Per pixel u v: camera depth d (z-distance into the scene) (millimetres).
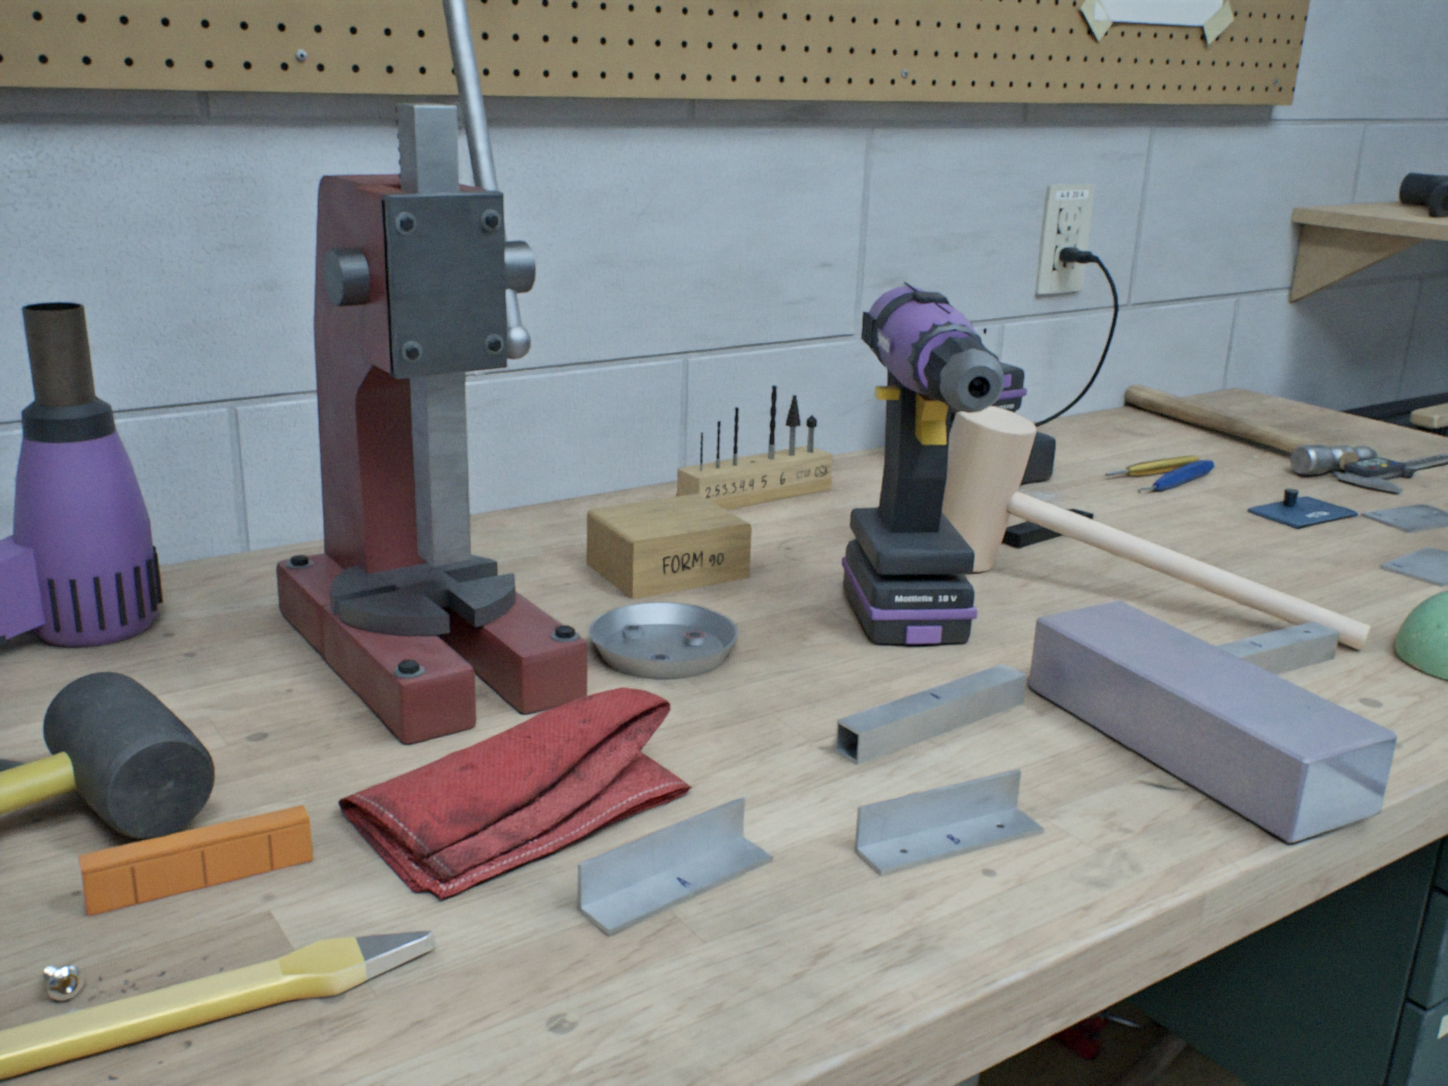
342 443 882
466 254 762
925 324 866
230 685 843
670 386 1249
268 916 623
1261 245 1682
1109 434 1490
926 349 853
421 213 740
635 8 1090
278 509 1074
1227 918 690
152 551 911
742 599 1003
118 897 623
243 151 981
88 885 614
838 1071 547
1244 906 696
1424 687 899
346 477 887
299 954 579
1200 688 766
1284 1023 1146
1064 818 727
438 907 633
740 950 610
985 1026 596
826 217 1292
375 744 778
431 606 836
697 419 1277
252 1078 526
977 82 1313
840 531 1155
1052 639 846
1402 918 1040
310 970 569
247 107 974
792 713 832
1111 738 815
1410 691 892
